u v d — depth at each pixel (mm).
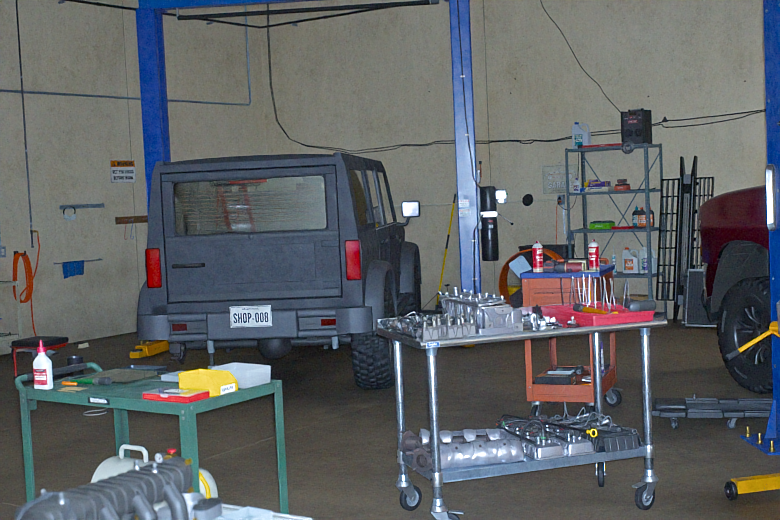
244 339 8852
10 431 7763
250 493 5838
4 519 5561
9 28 12018
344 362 10241
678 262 11918
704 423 7006
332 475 6134
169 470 3020
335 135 14788
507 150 13339
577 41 12718
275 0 11657
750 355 8016
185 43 14201
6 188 11982
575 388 7061
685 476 5779
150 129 11802
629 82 12401
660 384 8411
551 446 5074
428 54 13866
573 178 12862
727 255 8156
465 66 11436
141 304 8402
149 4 11790
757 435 6548
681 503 5301
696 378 8593
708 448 6354
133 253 13469
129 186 13419
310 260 8101
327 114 14837
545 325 5135
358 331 7996
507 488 5706
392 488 5808
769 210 6324
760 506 5195
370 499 5618
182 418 3775
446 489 5740
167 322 8104
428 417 7583
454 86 11460
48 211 12436
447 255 13936
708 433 6727
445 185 13873
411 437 5286
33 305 12266
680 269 11926
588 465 6095
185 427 3775
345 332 7990
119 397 3958
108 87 13154
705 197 12012
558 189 12981
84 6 12862
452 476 4916
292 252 8110
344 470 6233
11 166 12035
